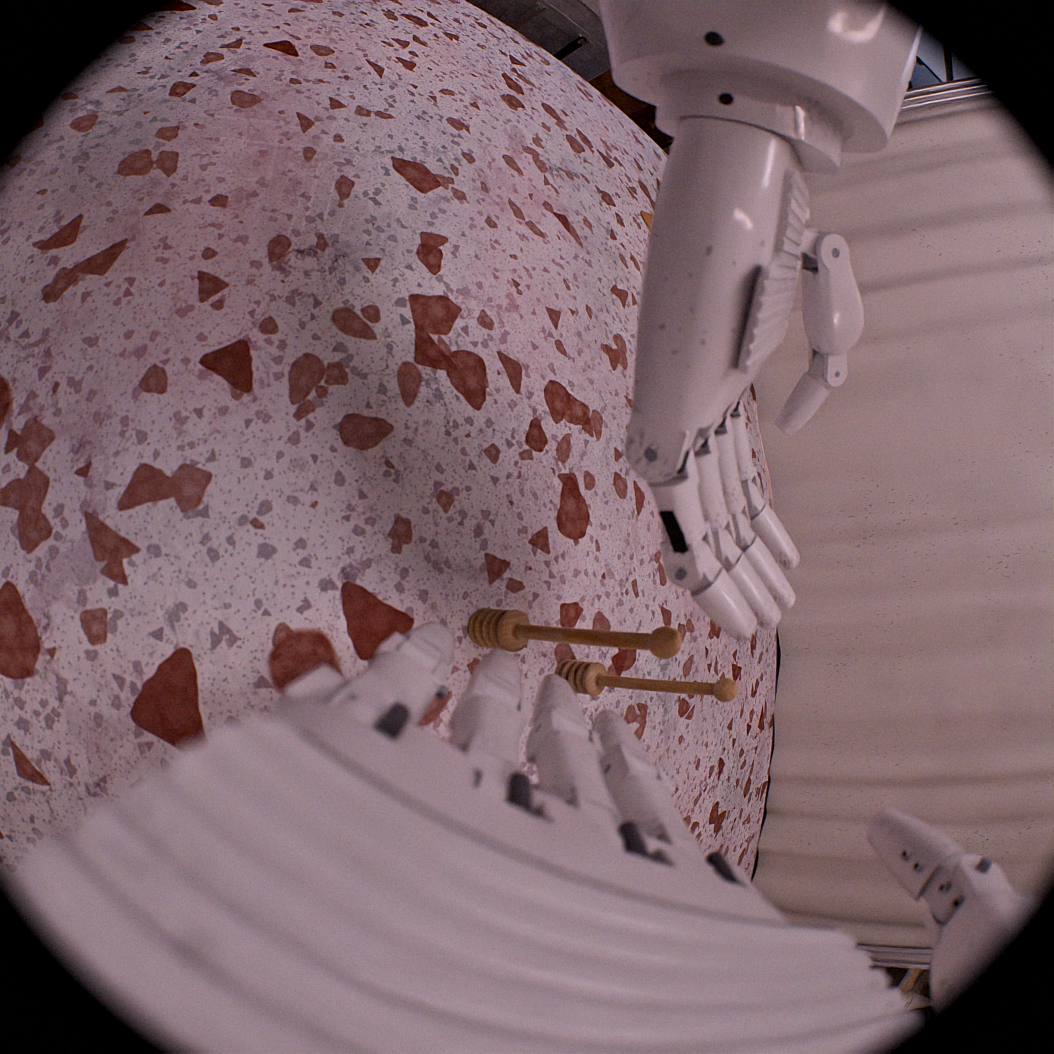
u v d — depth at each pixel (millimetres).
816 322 135
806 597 596
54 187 69
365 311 199
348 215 191
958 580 411
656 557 361
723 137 67
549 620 268
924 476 458
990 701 344
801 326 573
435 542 218
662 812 75
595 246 359
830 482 574
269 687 153
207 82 112
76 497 103
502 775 61
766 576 158
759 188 70
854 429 528
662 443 113
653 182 518
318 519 178
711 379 98
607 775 98
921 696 435
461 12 270
